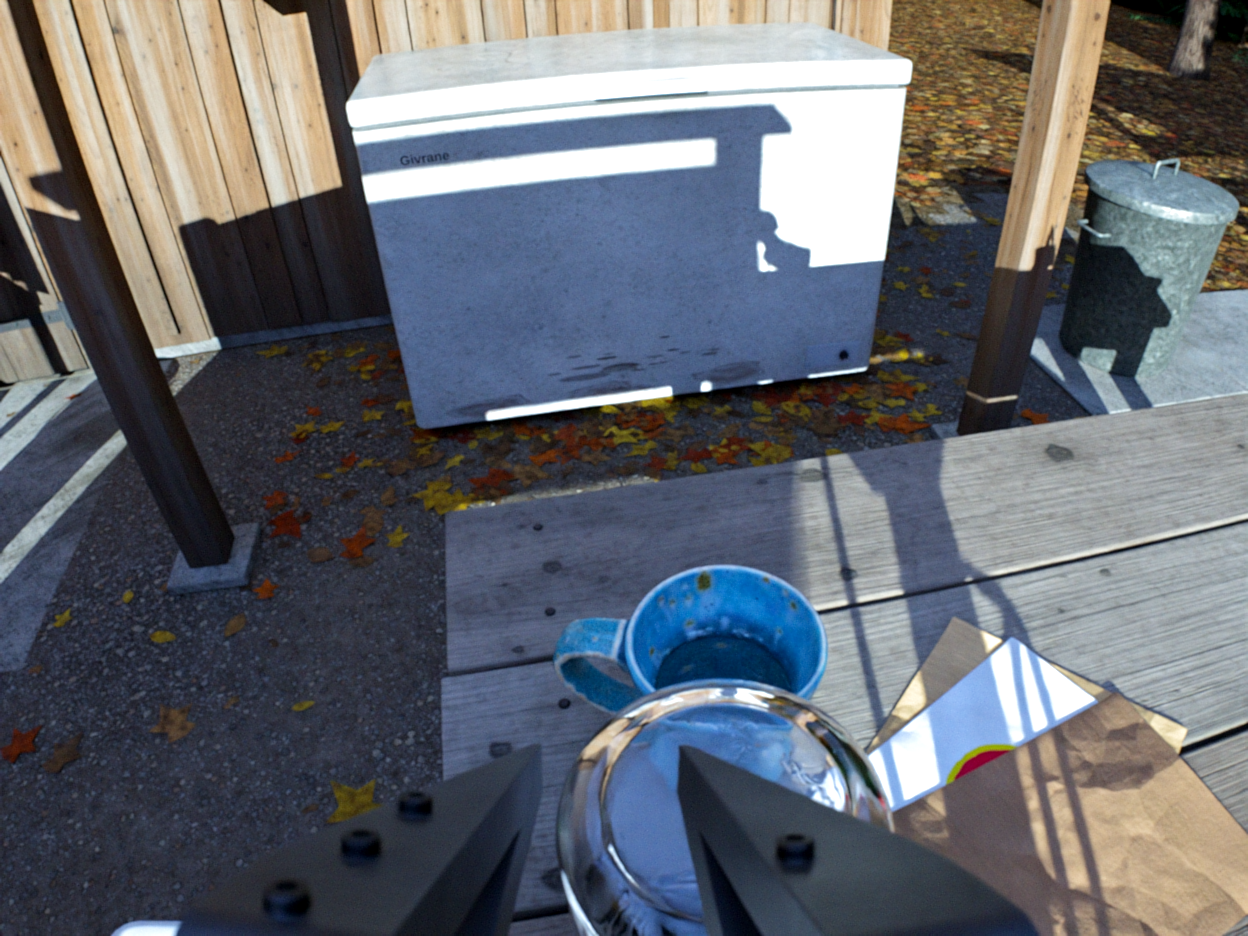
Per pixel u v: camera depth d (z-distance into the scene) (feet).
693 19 7.020
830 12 7.165
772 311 6.445
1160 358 6.786
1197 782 1.197
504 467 6.304
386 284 5.769
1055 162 4.629
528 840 0.412
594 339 6.320
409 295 5.813
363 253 7.847
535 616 1.612
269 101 6.784
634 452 6.379
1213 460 1.899
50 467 6.626
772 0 7.014
